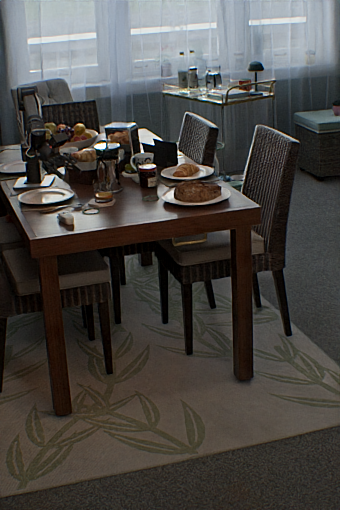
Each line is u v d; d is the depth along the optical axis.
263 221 4.071
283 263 4.025
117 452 3.322
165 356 4.054
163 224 3.427
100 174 3.703
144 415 3.570
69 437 3.435
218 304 4.574
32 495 3.084
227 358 4.005
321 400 3.608
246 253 3.604
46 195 3.778
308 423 3.447
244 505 2.979
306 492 3.027
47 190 3.816
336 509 2.924
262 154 4.153
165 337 4.240
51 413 3.614
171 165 4.167
